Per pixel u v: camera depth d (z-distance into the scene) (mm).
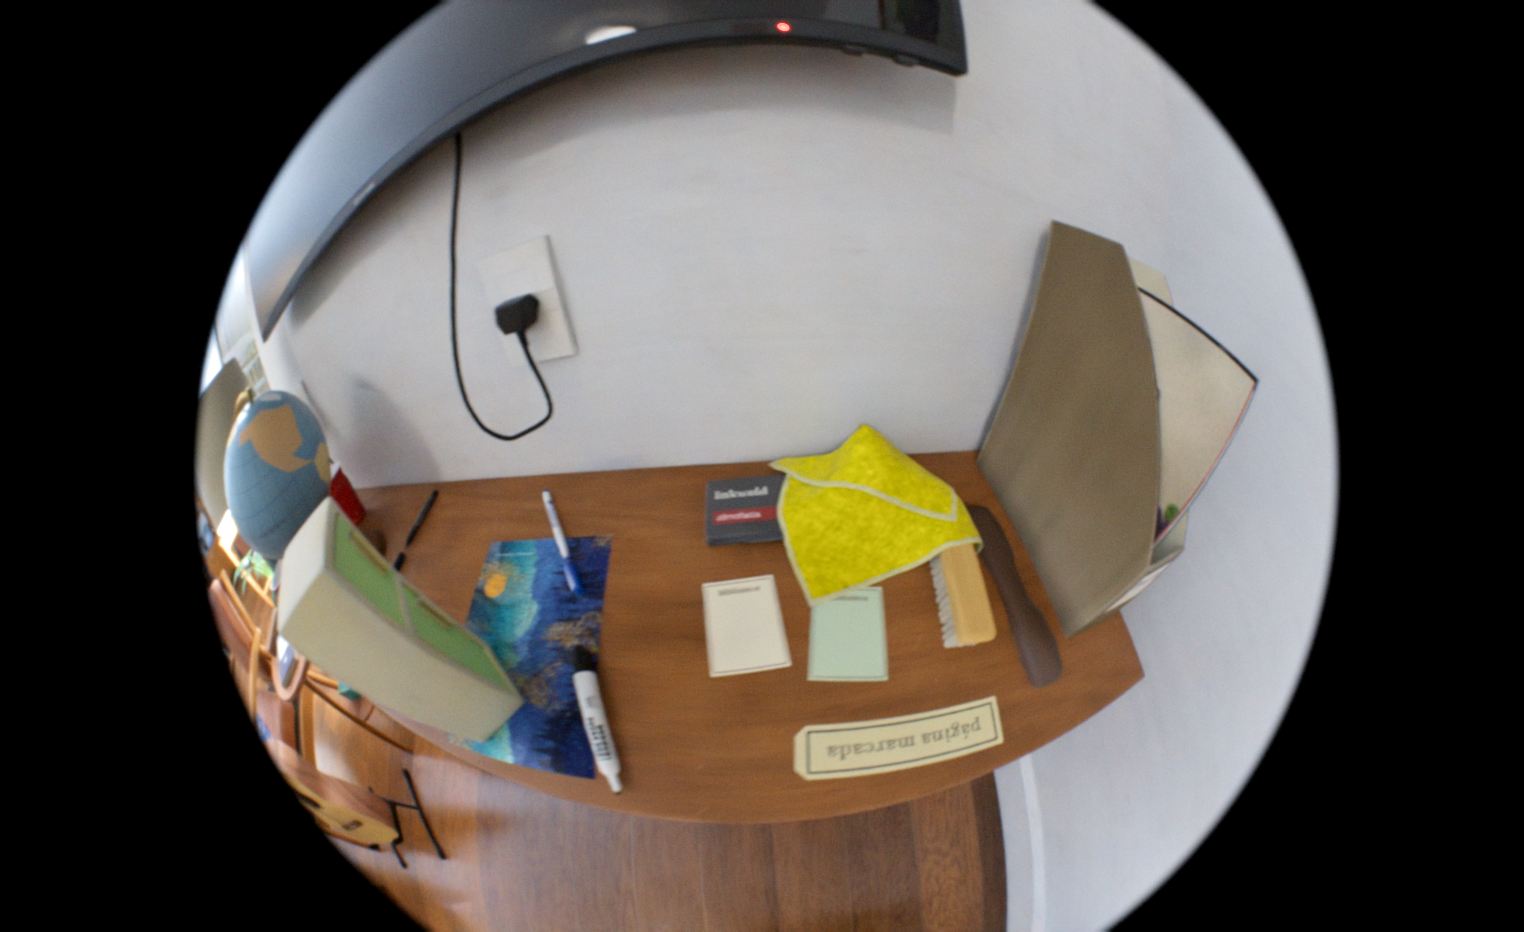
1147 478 152
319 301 146
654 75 136
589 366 317
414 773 383
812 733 204
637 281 265
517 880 262
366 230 132
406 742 451
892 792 165
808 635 264
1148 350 136
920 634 256
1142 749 181
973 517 329
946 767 172
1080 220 202
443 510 359
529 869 309
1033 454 294
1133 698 250
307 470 146
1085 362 207
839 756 190
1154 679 222
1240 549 120
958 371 344
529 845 372
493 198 180
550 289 248
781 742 201
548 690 217
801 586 296
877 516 320
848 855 443
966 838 415
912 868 386
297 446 128
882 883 368
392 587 129
